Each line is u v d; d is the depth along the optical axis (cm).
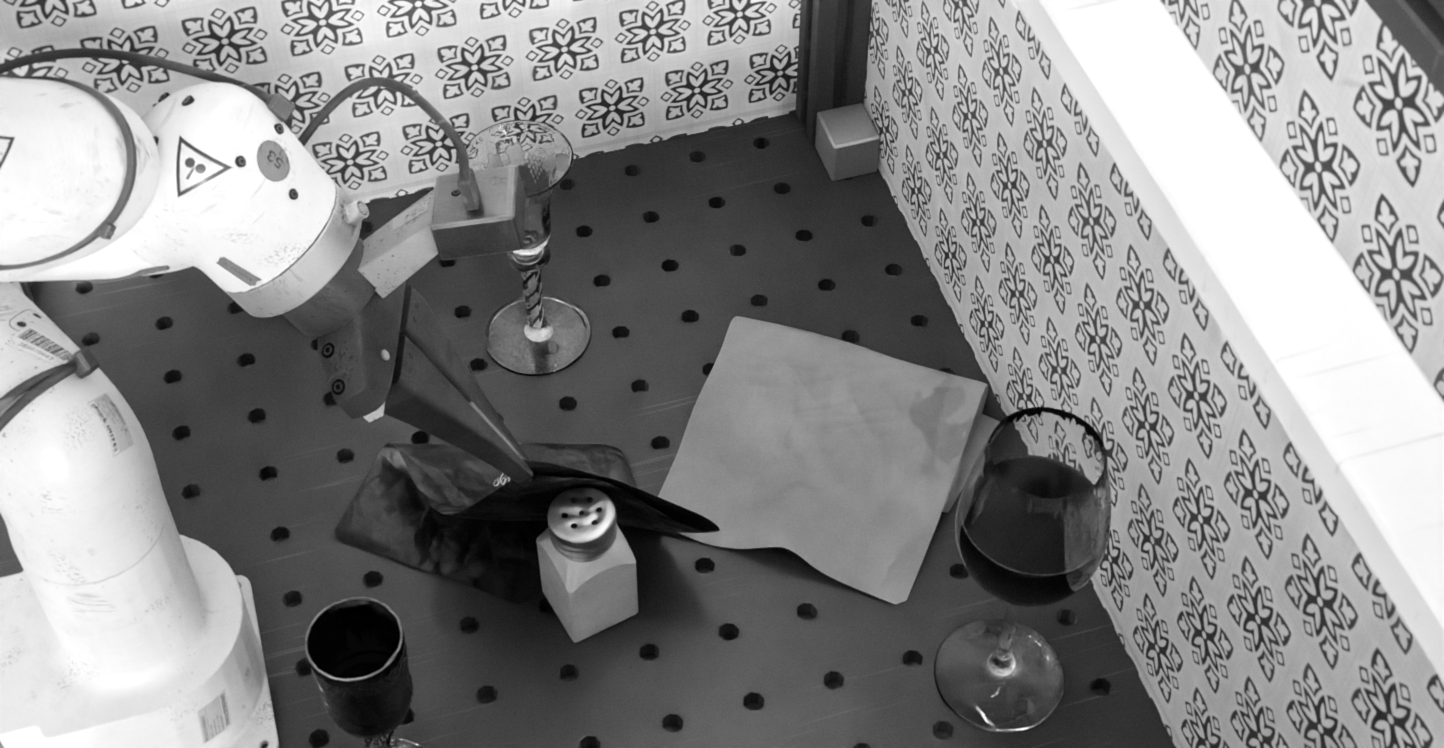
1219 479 98.2
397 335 100.2
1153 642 111.6
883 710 113.7
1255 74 85.3
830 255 137.4
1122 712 113.5
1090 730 112.7
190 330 133.4
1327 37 78.9
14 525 95.7
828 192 141.5
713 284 135.7
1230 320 52.6
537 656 116.3
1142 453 107.0
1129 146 56.4
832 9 135.0
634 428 127.5
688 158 144.0
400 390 99.4
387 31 130.2
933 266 135.6
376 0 128.0
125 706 105.7
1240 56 86.3
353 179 139.2
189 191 90.1
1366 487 48.0
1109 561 115.5
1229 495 97.5
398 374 99.4
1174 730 111.5
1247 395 93.0
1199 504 101.2
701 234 138.9
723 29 138.8
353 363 96.8
